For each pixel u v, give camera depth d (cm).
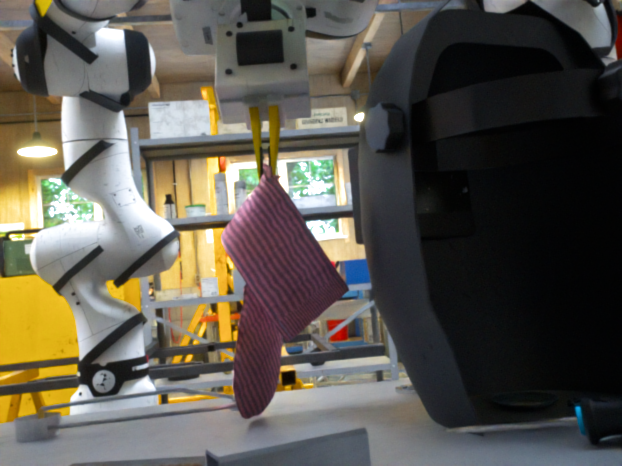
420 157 56.7
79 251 117.5
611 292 54.4
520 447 39.1
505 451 38.5
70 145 117.6
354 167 58.3
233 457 32.5
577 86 40.5
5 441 54.5
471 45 56.9
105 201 117.4
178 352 238.7
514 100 40.9
